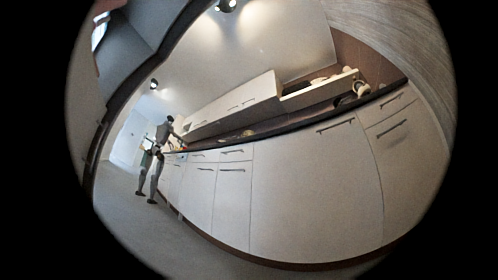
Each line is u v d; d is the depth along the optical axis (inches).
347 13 22.05
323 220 9.41
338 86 41.88
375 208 5.60
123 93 7.52
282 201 15.01
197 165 32.98
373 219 4.51
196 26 43.31
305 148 19.37
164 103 89.08
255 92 58.33
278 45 53.55
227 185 22.53
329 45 50.08
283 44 52.95
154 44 11.65
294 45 52.89
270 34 49.18
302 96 47.31
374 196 7.05
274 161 21.10
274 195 16.45
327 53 53.96
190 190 26.94
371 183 8.72
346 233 5.64
